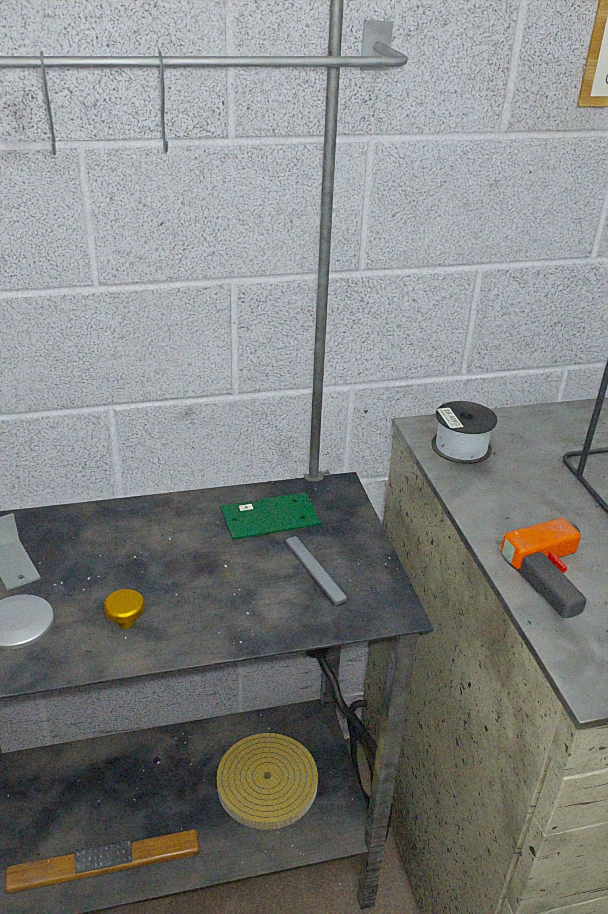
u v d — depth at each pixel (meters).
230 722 1.749
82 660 1.107
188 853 1.491
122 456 1.376
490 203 1.274
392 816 1.722
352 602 1.217
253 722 1.751
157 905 1.627
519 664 1.056
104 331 1.244
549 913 1.184
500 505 1.236
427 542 1.342
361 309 1.326
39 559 1.271
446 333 1.389
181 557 1.286
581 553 1.150
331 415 1.428
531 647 1.007
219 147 1.133
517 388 1.491
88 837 1.525
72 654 1.115
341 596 1.209
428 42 1.120
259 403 1.380
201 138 1.122
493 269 1.342
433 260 1.306
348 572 1.271
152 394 1.323
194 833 1.518
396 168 1.208
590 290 1.409
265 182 1.174
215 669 1.723
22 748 1.719
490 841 1.213
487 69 1.159
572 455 1.349
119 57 0.924
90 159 1.102
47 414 1.302
